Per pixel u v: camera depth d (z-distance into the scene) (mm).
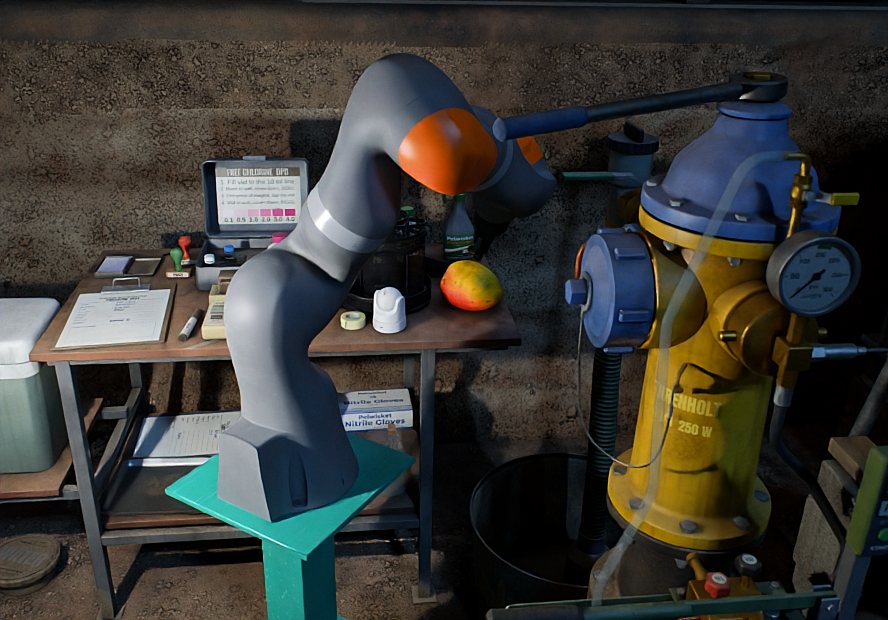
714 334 1211
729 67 2850
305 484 1459
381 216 1237
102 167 2745
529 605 1226
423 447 1941
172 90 2672
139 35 2596
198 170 2800
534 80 2801
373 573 2211
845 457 1865
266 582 1644
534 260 2882
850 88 2956
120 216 2819
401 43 2705
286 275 1335
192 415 2389
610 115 1080
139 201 2820
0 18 2531
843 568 1146
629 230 1470
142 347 1736
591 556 2035
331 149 2804
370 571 2218
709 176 1160
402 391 2422
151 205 2830
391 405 2350
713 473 1323
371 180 1217
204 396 2755
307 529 1415
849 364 3006
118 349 1725
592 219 2930
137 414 2398
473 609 2102
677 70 2832
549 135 2846
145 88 2656
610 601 1241
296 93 2730
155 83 2653
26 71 2599
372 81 1160
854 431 2069
